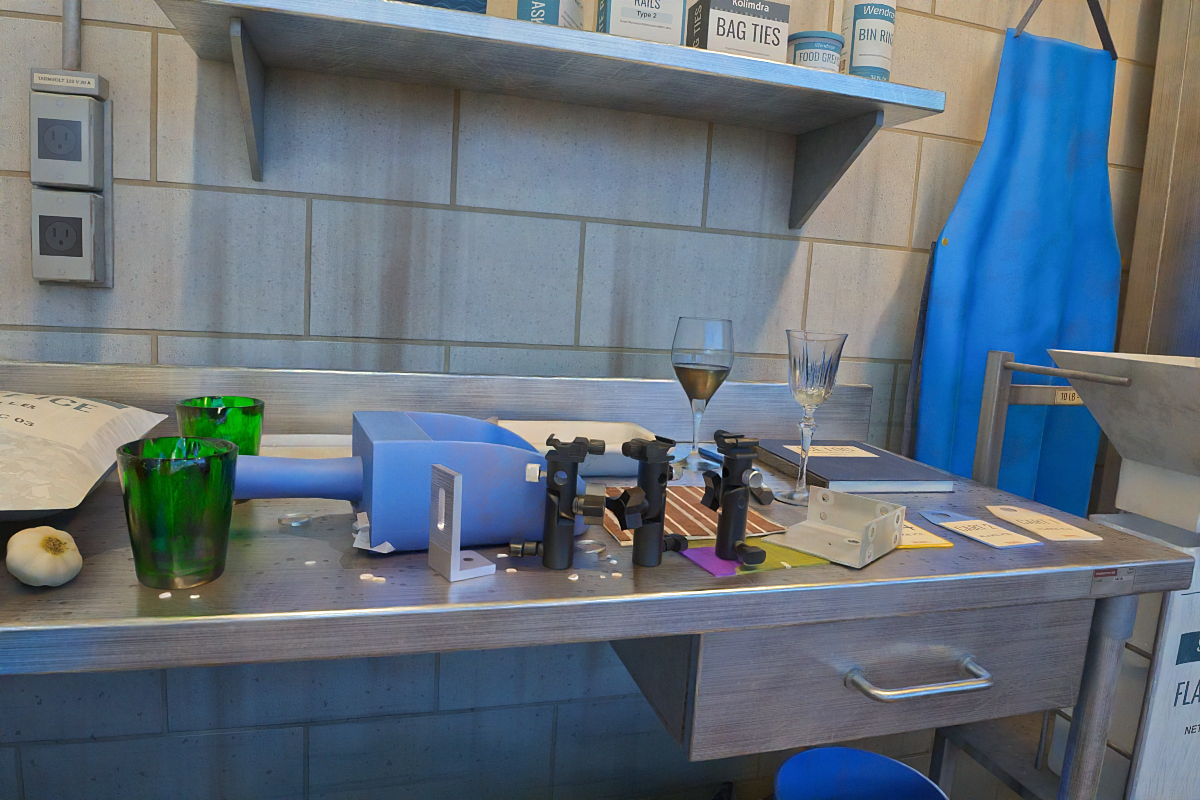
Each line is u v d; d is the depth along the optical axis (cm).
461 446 65.8
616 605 60.0
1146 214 145.3
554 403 116.2
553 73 101.5
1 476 58.5
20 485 58.3
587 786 137.0
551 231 120.5
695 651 66.7
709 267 128.8
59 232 96.3
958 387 135.6
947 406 130.7
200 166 105.3
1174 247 139.9
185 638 51.3
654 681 75.8
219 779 118.4
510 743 131.5
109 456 71.0
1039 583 72.4
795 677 69.3
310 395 106.2
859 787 112.1
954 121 138.1
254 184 107.6
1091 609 78.8
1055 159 131.6
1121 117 149.0
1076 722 84.3
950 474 111.8
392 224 113.7
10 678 107.7
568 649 131.9
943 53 135.5
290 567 61.3
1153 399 96.1
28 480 59.0
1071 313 141.1
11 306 101.2
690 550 71.2
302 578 59.3
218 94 104.6
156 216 104.6
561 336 123.4
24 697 108.6
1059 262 134.7
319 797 123.4
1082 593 74.3
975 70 137.9
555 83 106.6
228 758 118.3
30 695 108.8
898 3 131.5
